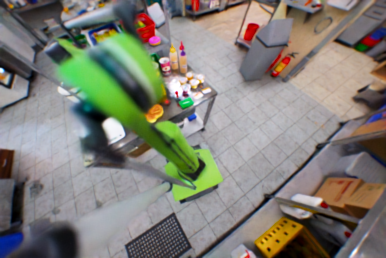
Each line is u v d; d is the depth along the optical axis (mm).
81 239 107
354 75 1881
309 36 1385
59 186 1336
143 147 1159
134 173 1366
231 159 1374
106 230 139
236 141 1469
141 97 137
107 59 105
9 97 1938
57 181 1364
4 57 1901
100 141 94
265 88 1839
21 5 2357
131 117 146
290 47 1616
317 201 812
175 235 1079
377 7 1751
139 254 1021
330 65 2024
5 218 1058
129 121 148
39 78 2383
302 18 1353
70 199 1266
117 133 701
